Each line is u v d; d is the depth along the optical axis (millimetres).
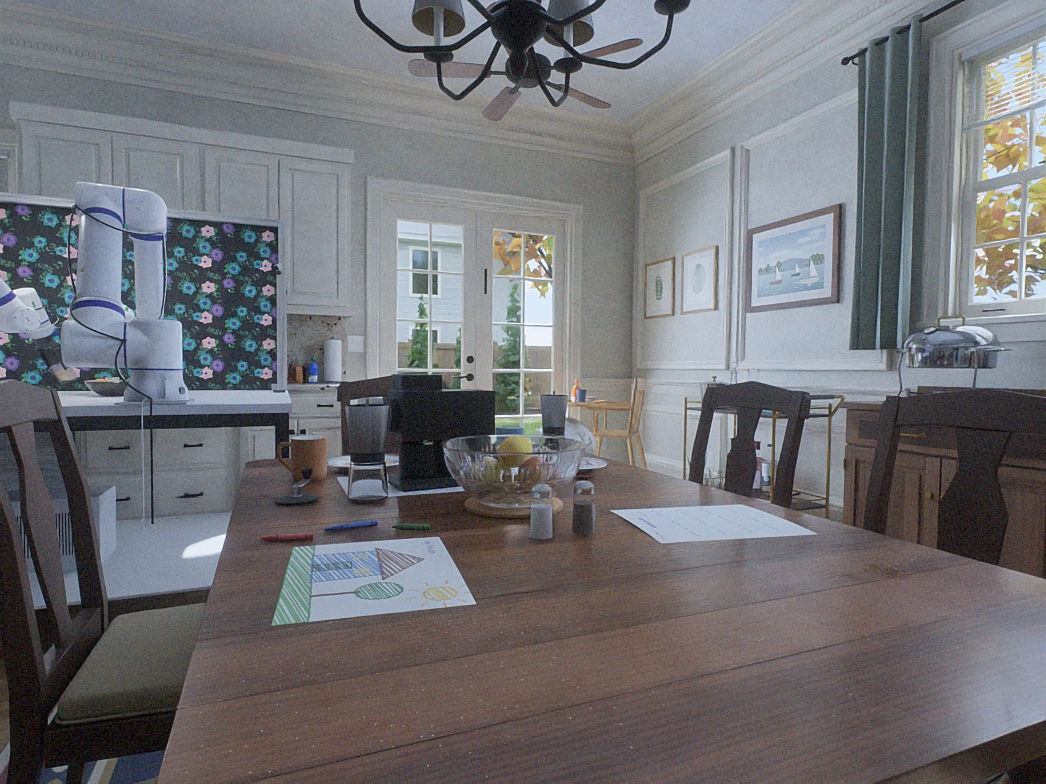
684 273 4482
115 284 2105
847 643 588
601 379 5014
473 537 943
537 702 479
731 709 471
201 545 2640
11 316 2277
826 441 3356
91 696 1012
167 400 2059
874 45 2972
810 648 576
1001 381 2549
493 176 4625
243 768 397
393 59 3818
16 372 2921
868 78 2988
